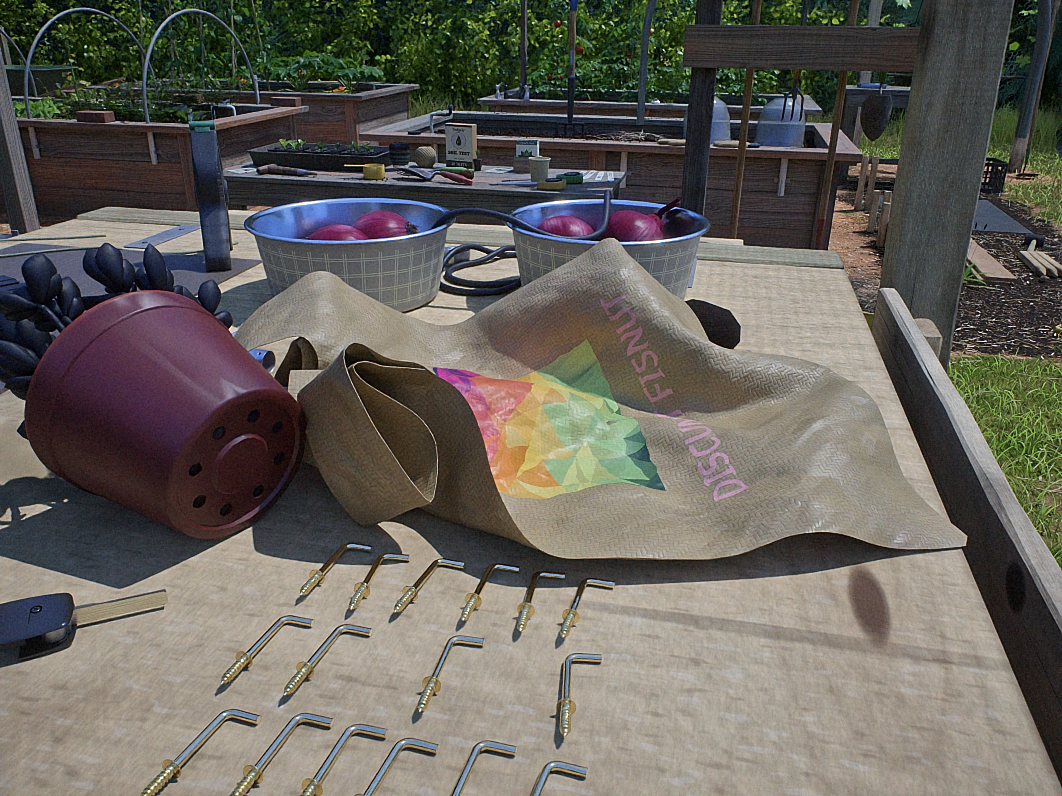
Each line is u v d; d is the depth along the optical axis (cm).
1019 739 33.2
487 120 575.0
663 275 78.0
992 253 476.6
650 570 43.2
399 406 44.2
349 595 41.1
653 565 43.6
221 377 42.2
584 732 33.3
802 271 95.6
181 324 44.5
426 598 40.9
